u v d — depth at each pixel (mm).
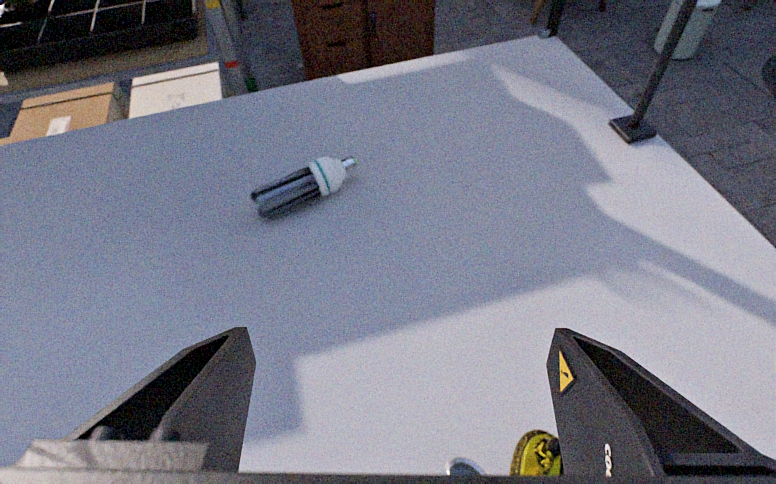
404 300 648
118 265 702
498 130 866
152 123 916
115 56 1225
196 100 1558
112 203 783
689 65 2457
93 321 643
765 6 2820
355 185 789
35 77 1176
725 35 2629
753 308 621
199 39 1263
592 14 2823
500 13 2869
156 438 59
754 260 669
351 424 546
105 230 746
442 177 794
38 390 583
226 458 106
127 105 1726
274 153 847
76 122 1507
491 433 534
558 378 116
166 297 663
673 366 576
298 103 939
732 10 2802
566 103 910
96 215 767
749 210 1829
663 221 719
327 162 740
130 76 1176
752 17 2753
